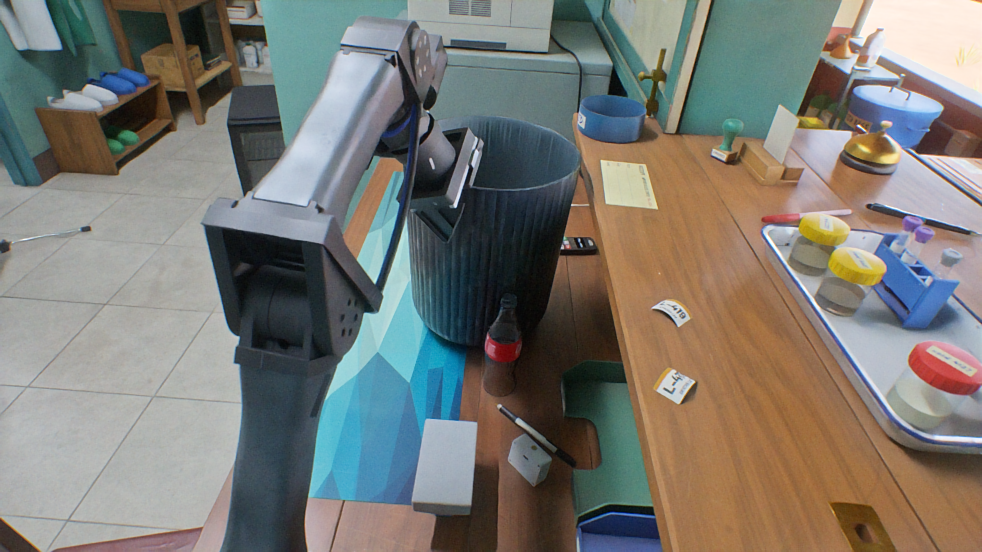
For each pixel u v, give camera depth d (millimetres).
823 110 3576
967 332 534
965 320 539
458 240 726
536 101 1399
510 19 1326
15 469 1491
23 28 2441
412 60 487
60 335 1906
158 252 2327
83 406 1669
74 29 2775
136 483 1475
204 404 1698
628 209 738
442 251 751
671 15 968
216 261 380
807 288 608
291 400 403
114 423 1626
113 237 2400
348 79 451
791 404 473
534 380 836
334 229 364
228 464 1535
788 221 732
